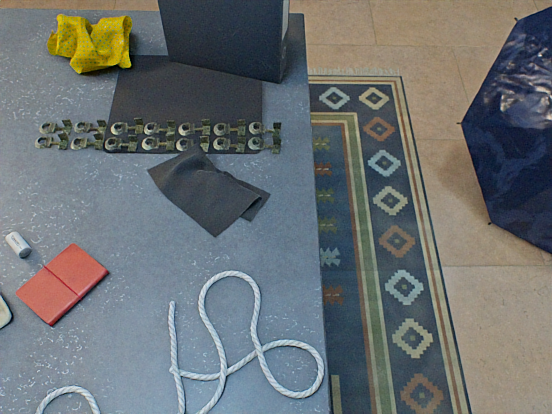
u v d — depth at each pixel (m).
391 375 1.644
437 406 1.598
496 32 2.605
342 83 2.356
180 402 0.824
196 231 1.016
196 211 1.039
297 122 1.183
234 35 1.153
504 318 1.771
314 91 2.321
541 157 1.751
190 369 0.870
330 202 1.997
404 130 2.215
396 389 1.621
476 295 1.813
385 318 1.748
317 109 2.262
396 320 1.746
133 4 2.613
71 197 1.047
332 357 1.668
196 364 0.875
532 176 1.790
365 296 1.789
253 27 1.122
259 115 1.185
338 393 1.607
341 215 1.967
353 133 2.194
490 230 1.963
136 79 1.233
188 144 1.122
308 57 2.450
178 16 1.149
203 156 1.088
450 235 1.944
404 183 2.061
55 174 1.077
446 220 1.979
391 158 2.128
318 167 2.088
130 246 0.992
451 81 2.399
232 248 0.999
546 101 1.718
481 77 2.421
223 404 0.841
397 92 2.338
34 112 1.167
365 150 2.146
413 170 2.098
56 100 1.190
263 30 1.122
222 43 1.181
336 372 1.642
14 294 0.930
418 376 1.646
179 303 0.933
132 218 1.026
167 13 1.150
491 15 2.678
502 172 1.865
